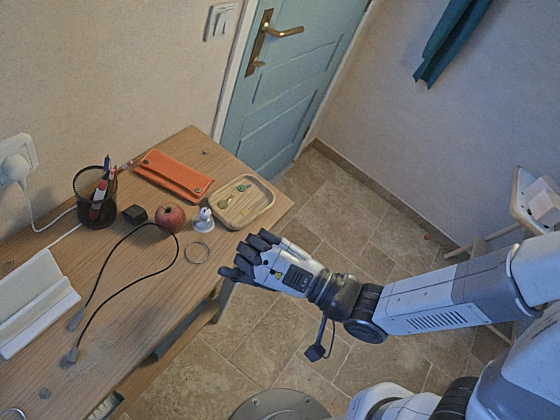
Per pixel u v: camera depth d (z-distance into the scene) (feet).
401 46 5.418
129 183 2.366
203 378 4.149
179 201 2.410
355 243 6.320
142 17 1.737
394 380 4.887
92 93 1.802
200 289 2.070
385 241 6.589
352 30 4.847
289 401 4.145
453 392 1.527
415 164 6.487
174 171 2.457
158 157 2.488
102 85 1.829
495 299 1.043
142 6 1.683
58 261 1.869
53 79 1.517
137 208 2.145
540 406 1.022
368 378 4.797
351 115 6.711
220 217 2.381
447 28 4.530
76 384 1.526
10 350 1.472
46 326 1.606
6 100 1.367
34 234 1.909
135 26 1.741
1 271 1.712
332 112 6.918
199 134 2.881
